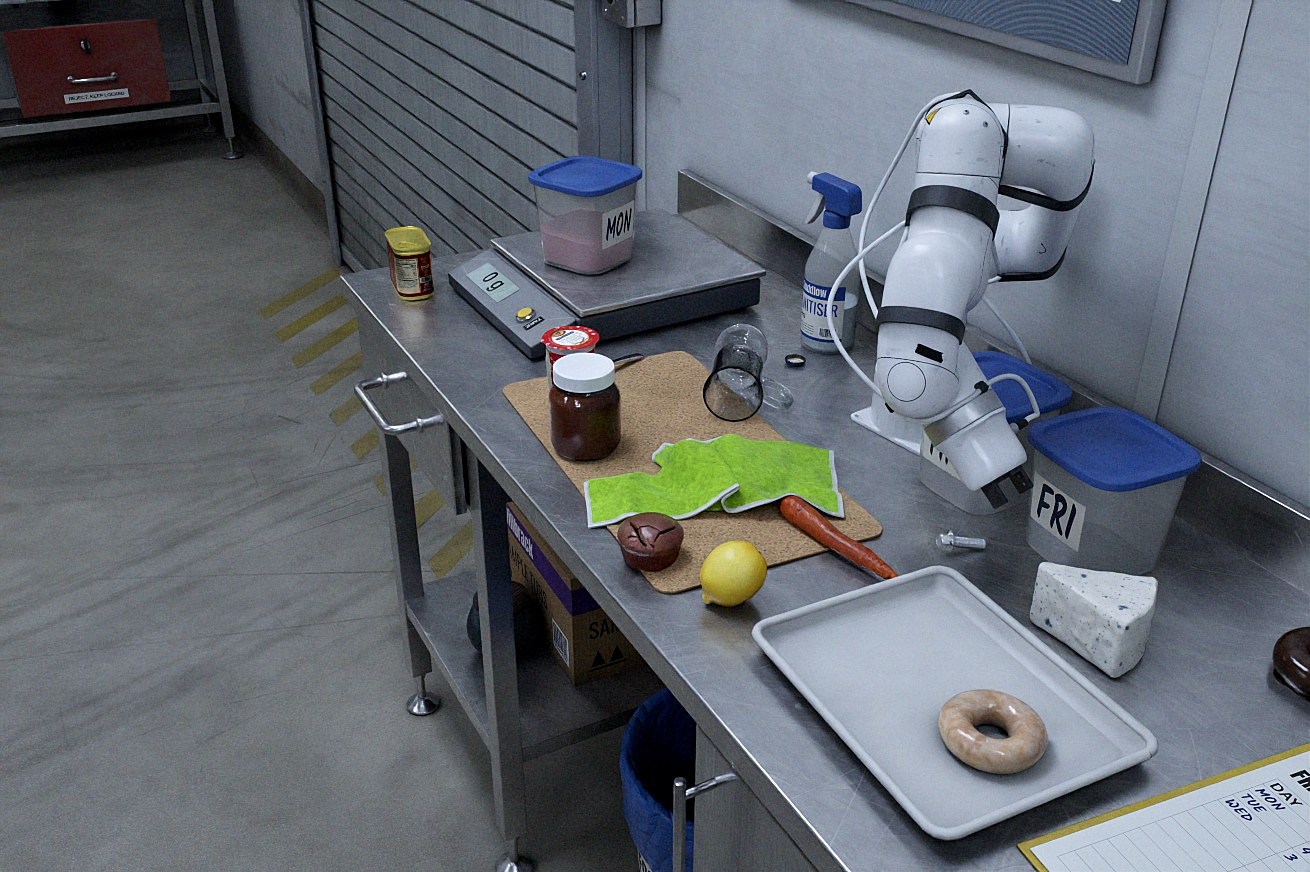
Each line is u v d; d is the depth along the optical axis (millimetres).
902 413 1201
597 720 2040
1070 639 1208
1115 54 1338
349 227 4292
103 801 2254
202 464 3264
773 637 1214
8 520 3037
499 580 1810
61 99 5107
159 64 5222
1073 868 978
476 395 1665
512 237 1994
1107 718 1113
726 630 1236
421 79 3256
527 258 1916
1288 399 1278
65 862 2135
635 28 2301
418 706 2443
